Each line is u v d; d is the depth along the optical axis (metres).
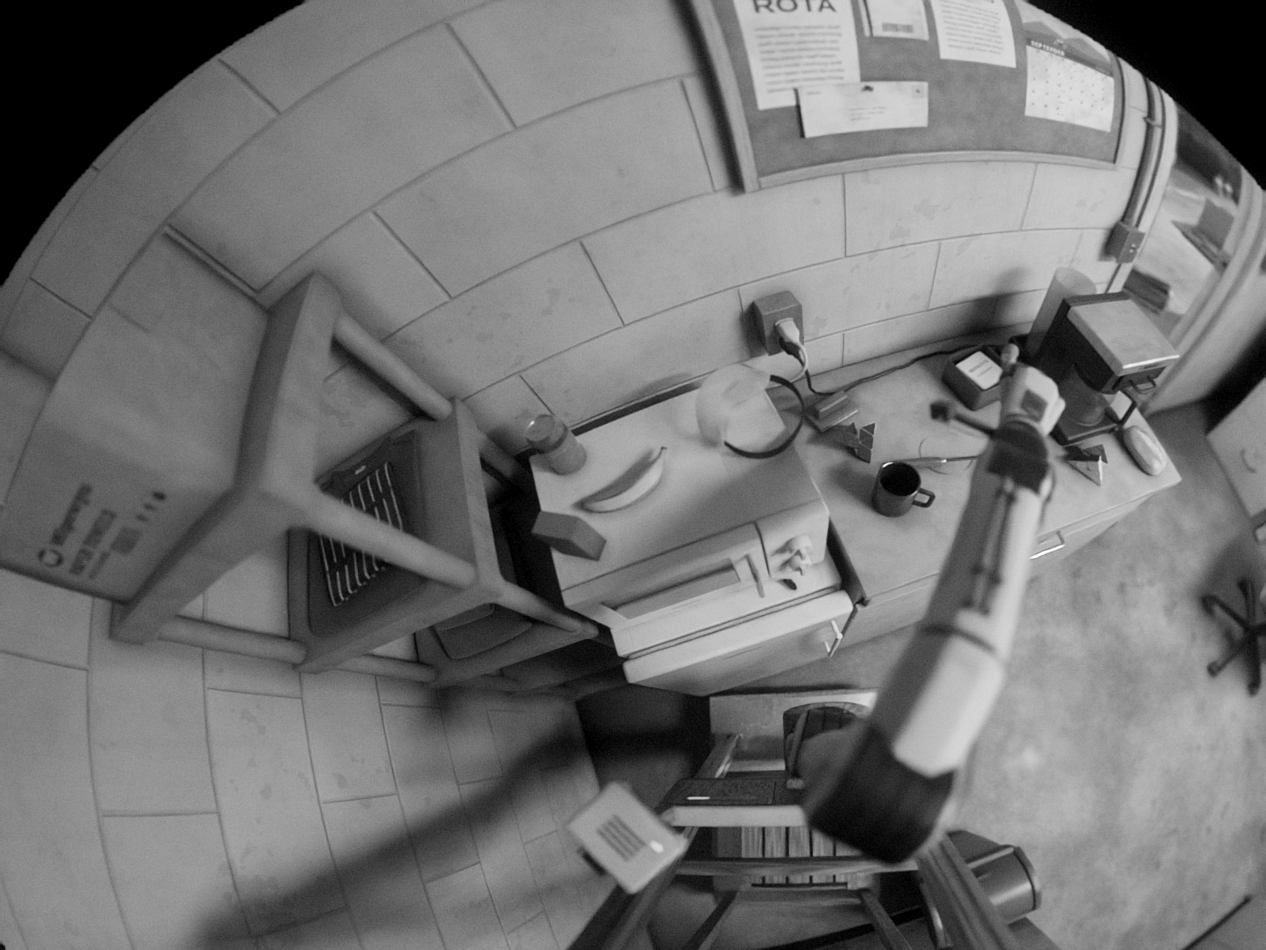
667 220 0.563
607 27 0.246
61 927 0.172
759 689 1.766
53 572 0.281
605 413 0.969
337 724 0.819
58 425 0.177
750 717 1.585
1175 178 1.573
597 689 1.812
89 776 0.329
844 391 0.946
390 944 0.686
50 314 0.202
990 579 0.355
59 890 0.204
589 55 0.284
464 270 0.555
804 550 0.773
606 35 0.258
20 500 0.187
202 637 0.545
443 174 0.399
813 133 0.422
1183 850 1.156
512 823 1.224
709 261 0.655
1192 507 1.416
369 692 0.935
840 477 0.935
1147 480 0.756
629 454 0.830
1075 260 0.680
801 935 1.521
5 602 0.245
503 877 1.084
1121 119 0.237
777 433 0.771
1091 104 0.239
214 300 0.350
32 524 0.218
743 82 0.341
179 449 0.298
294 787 0.668
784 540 0.784
